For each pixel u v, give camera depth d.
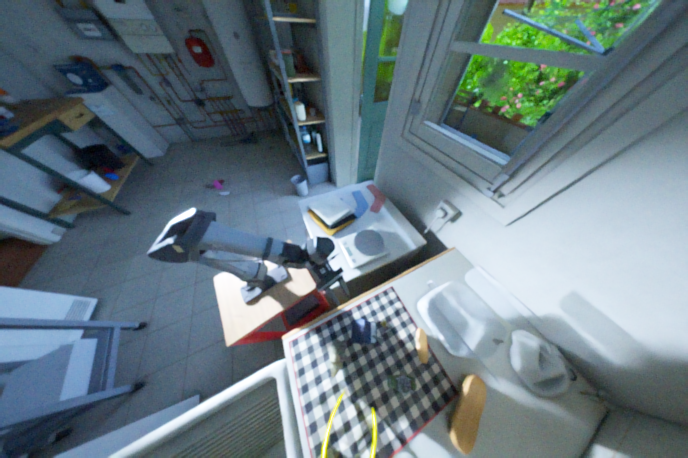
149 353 1.116
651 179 0.292
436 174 0.695
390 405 0.428
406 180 0.901
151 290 1.368
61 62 1.873
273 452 0.541
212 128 3.011
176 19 2.056
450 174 0.635
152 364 1.082
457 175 0.614
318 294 0.751
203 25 2.171
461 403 0.405
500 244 0.567
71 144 1.976
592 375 0.463
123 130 2.262
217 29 2.004
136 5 1.733
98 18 1.783
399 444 0.388
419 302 0.585
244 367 1.090
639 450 0.353
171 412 0.821
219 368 1.082
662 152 0.276
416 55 0.594
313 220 0.841
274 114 3.226
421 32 0.550
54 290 1.340
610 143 0.310
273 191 2.208
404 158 0.855
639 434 0.373
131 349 1.126
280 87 2.825
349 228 0.817
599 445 0.391
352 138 1.798
